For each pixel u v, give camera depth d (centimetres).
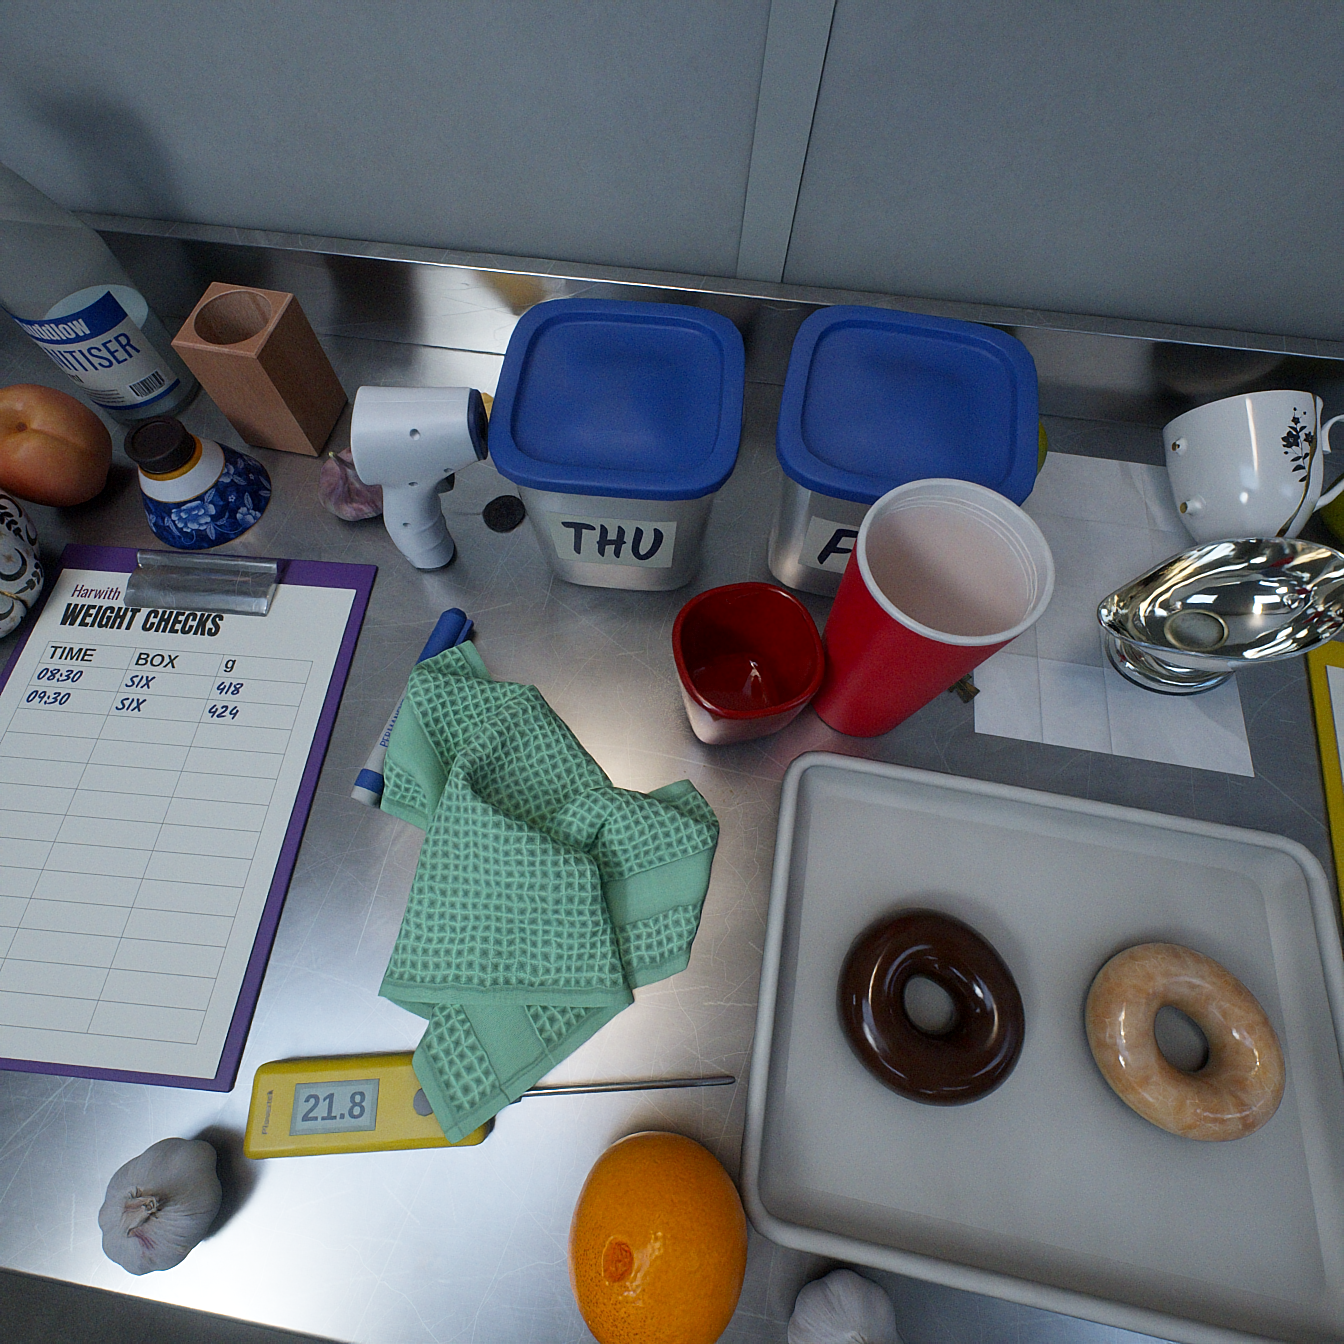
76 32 43.7
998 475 38.3
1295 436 45.1
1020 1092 37.2
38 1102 37.4
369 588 49.9
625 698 46.7
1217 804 43.7
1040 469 48.9
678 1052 38.2
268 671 47.1
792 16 37.4
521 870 37.9
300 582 50.1
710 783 44.3
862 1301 31.2
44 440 47.6
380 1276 34.4
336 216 52.4
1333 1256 34.2
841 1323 30.6
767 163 44.3
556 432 39.7
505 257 52.7
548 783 42.4
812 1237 33.0
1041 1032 38.3
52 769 44.4
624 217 49.1
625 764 44.8
